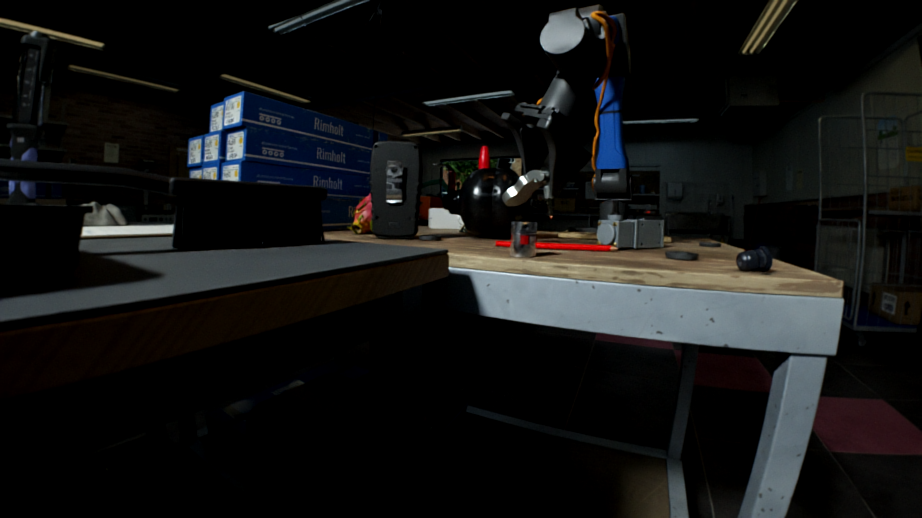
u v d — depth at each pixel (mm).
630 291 322
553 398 1513
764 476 262
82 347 107
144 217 4624
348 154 979
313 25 3415
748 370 1662
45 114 3628
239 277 189
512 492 731
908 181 1917
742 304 276
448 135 8601
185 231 281
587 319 340
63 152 3753
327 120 903
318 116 875
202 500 554
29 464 95
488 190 618
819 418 1127
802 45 2980
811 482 805
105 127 4394
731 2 2753
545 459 848
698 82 4776
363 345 2099
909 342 1683
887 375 1340
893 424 956
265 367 209
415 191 599
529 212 7948
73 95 3941
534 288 365
